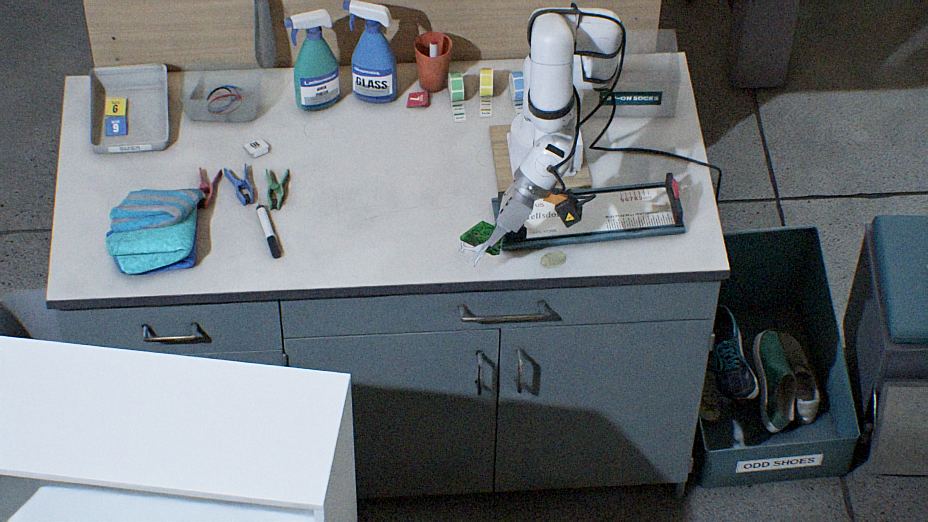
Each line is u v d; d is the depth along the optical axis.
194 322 3.960
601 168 4.086
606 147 4.126
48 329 4.677
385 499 4.580
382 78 4.138
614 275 3.900
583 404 4.258
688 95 4.229
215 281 3.877
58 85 5.458
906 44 5.601
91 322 3.942
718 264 3.919
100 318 3.934
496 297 3.968
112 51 4.207
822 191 5.228
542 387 4.202
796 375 4.800
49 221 5.130
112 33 4.169
